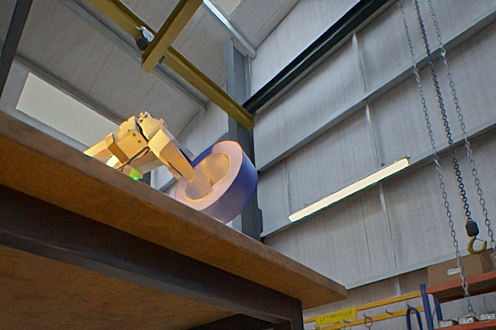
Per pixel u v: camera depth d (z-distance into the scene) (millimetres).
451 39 3818
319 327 4251
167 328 694
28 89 7167
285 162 5591
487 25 3726
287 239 5355
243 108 5726
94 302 537
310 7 5796
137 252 338
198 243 358
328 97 5205
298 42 5873
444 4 4126
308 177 5244
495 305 3300
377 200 4362
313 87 5459
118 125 7847
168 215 309
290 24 6096
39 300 526
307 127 5418
